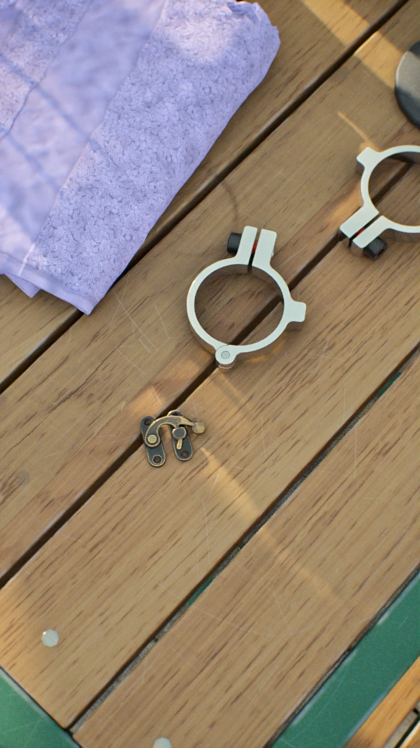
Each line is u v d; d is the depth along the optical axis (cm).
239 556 51.2
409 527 51.6
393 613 50.1
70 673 49.5
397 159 58.1
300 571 50.9
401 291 55.9
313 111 59.8
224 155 58.9
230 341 55.2
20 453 53.1
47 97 56.4
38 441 53.4
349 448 53.0
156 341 55.1
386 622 50.0
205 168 58.6
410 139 59.1
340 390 54.1
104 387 54.3
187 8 58.1
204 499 52.2
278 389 54.1
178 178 56.4
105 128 55.6
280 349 54.9
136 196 55.4
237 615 50.3
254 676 49.3
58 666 49.6
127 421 53.7
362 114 59.7
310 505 52.0
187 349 54.9
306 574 50.9
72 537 51.7
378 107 59.8
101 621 50.3
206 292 56.0
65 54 57.5
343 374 54.4
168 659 49.6
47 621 50.3
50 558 51.3
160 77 56.7
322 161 58.7
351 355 54.7
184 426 53.3
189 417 53.7
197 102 56.7
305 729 48.4
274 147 59.0
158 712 48.8
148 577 50.9
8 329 55.5
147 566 51.1
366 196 56.5
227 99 57.5
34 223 54.1
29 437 53.4
